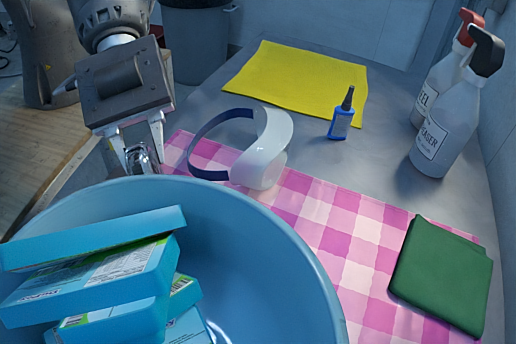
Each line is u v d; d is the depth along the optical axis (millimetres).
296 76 713
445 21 1705
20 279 228
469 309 340
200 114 584
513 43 577
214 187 287
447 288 362
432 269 382
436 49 1855
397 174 521
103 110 324
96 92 325
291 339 266
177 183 291
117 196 287
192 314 271
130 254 227
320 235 422
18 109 592
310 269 241
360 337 327
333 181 495
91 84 325
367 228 436
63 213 261
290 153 531
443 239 417
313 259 246
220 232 311
